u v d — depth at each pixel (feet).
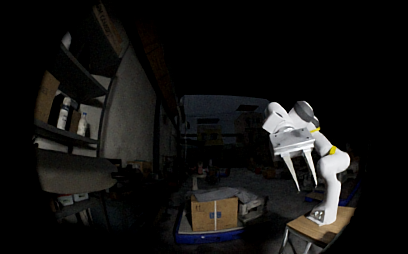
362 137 5.413
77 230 1.260
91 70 2.474
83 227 1.528
